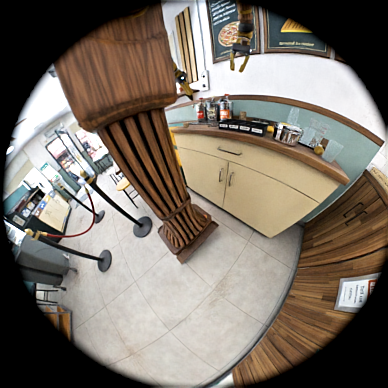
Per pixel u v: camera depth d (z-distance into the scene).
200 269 0.747
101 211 1.327
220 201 1.008
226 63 0.385
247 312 0.423
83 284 0.481
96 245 0.902
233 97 0.593
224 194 0.882
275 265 0.644
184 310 0.493
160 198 0.352
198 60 0.450
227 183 0.757
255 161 0.471
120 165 0.202
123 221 1.183
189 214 0.571
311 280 0.300
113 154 0.175
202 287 0.632
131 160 0.206
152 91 0.122
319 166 0.222
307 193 0.329
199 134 0.621
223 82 0.535
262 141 0.360
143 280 0.672
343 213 0.286
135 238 0.998
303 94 0.252
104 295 0.479
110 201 0.654
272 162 0.401
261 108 0.524
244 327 0.333
